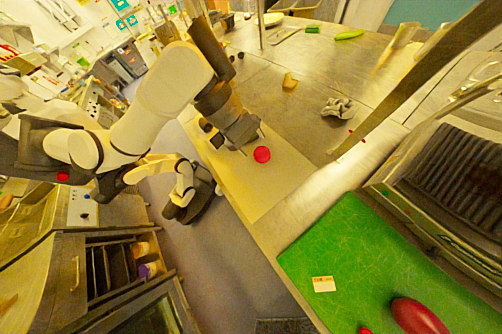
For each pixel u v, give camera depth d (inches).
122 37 121.37
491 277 7.05
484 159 8.32
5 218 26.66
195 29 6.06
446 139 9.58
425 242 10.19
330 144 16.72
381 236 10.63
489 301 8.03
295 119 19.74
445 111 10.10
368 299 9.00
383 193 10.54
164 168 32.69
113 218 37.58
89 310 25.98
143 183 66.93
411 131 13.60
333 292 9.81
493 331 7.10
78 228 27.43
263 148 15.88
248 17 43.90
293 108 20.77
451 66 17.31
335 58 24.03
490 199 7.34
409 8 50.26
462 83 15.56
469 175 8.23
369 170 14.22
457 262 7.97
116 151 8.47
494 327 7.14
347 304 9.22
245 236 45.06
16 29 72.48
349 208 12.28
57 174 14.51
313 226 12.47
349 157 15.42
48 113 11.90
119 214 40.37
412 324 6.81
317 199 14.32
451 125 10.05
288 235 13.47
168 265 46.17
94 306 26.18
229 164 18.44
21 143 9.03
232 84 27.27
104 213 35.95
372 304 8.80
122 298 25.19
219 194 49.45
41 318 15.64
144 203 56.77
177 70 5.96
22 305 16.52
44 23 86.56
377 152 14.82
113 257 35.19
